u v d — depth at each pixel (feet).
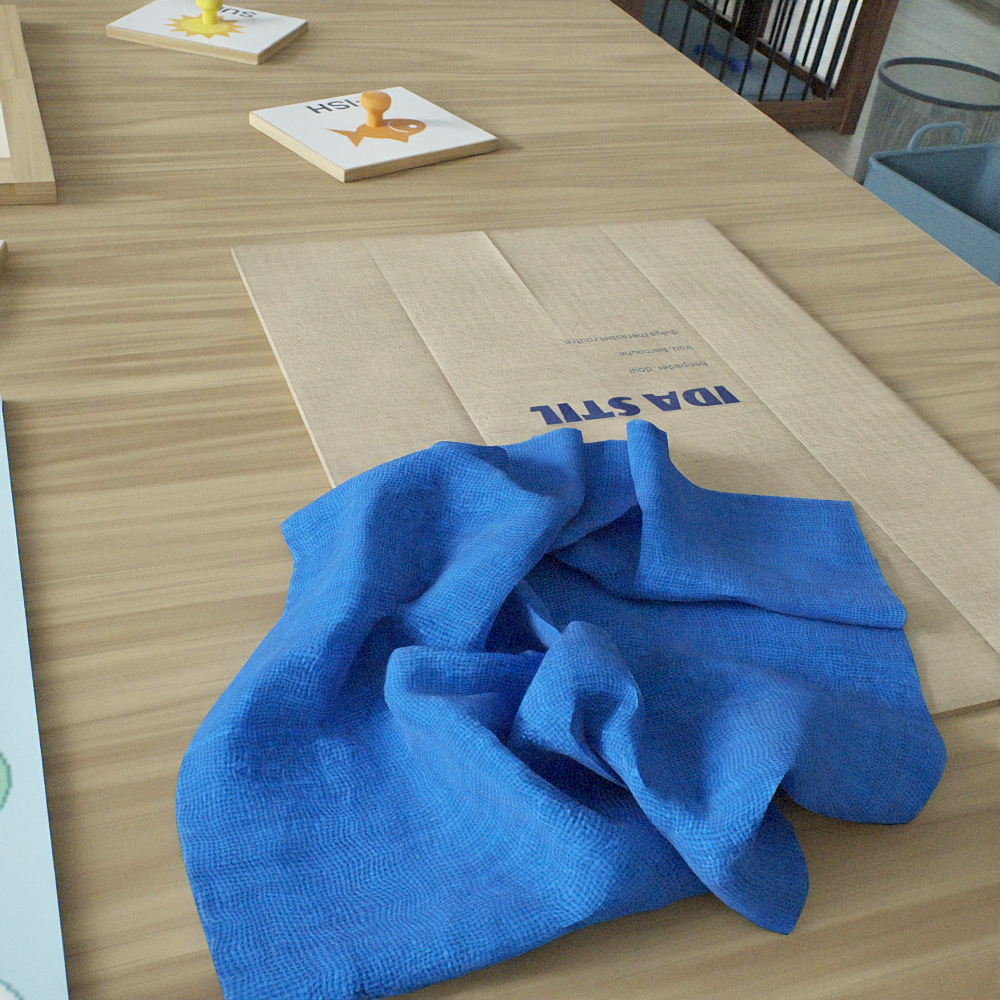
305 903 0.842
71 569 1.093
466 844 0.877
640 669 1.031
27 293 1.462
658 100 2.229
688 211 1.851
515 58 2.333
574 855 0.817
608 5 2.682
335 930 0.821
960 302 1.701
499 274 1.599
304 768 0.933
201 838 0.875
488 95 2.159
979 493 1.313
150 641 1.033
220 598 1.083
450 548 1.077
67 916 0.825
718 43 9.504
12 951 0.790
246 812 0.892
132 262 1.548
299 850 0.874
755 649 1.076
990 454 1.400
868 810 0.924
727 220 1.840
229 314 1.472
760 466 1.311
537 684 0.906
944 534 1.248
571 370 1.427
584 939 0.851
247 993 0.776
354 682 1.012
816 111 8.693
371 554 1.016
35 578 1.079
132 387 1.328
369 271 1.568
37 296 1.459
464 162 1.911
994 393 1.511
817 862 0.924
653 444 1.192
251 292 1.494
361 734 0.970
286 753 0.936
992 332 1.640
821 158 2.083
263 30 2.243
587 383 1.408
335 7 2.469
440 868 0.860
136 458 1.230
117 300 1.471
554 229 1.724
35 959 0.788
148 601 1.071
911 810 0.955
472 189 1.833
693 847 0.823
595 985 0.825
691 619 1.100
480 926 0.797
